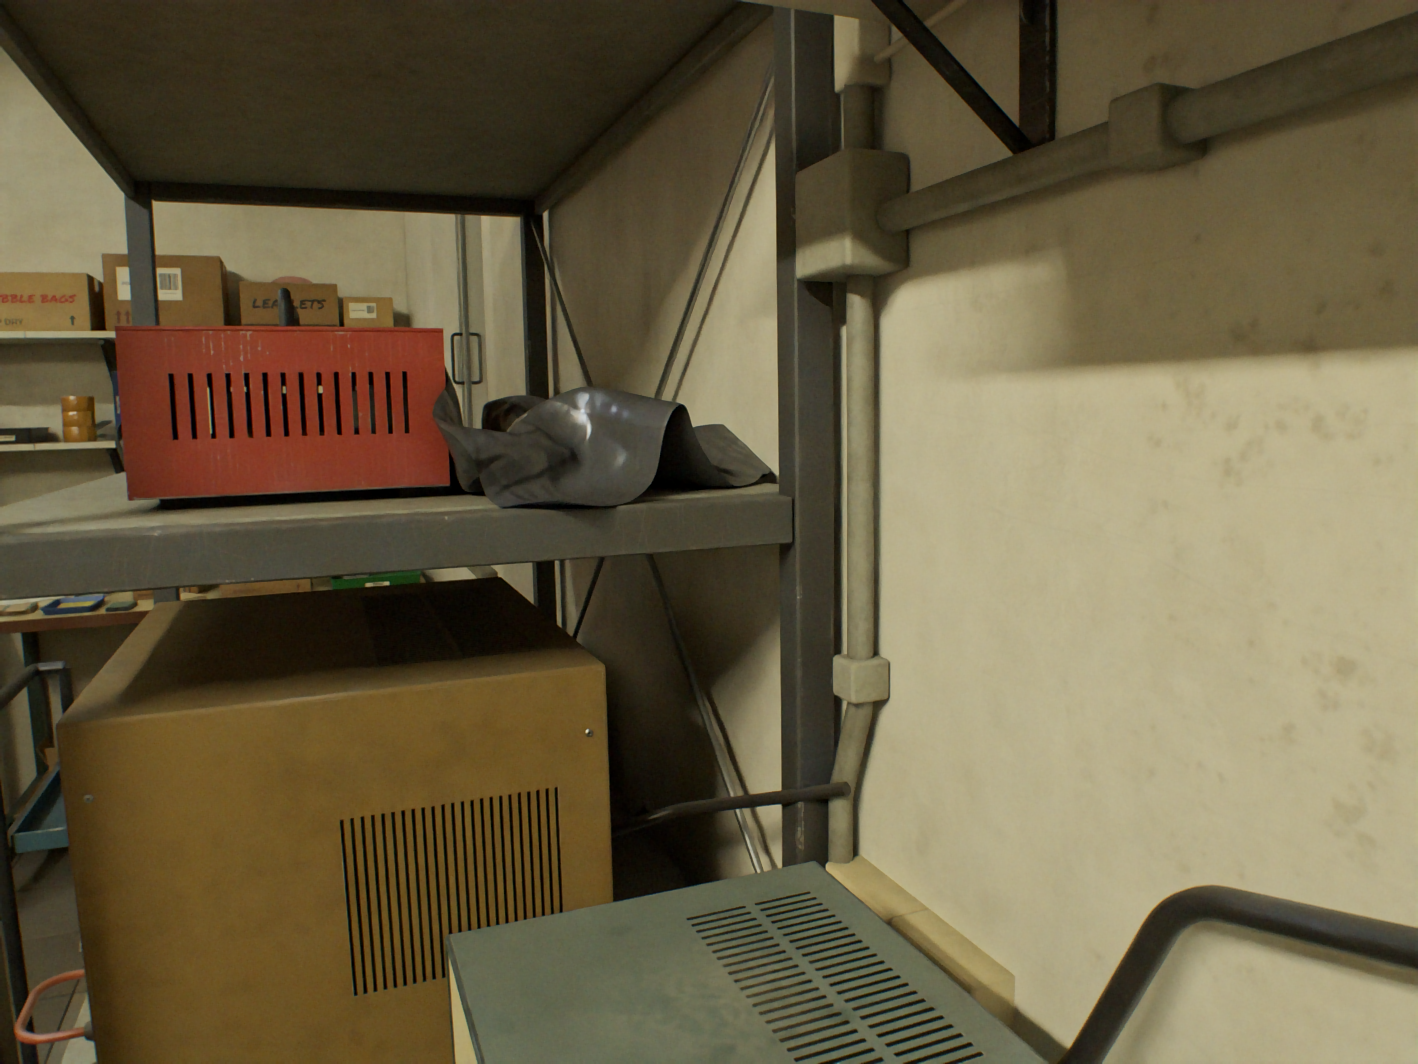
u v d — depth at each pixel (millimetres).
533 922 478
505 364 1851
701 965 439
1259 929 353
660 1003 410
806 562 675
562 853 699
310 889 636
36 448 2946
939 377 578
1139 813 452
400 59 844
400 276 3558
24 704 3239
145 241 1251
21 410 3154
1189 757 423
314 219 3430
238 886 619
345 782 638
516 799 682
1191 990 427
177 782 599
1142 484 439
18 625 2576
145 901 599
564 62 864
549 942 460
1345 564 351
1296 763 374
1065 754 496
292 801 626
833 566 684
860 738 657
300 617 875
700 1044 382
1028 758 523
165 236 3261
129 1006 601
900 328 613
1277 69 337
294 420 642
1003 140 477
